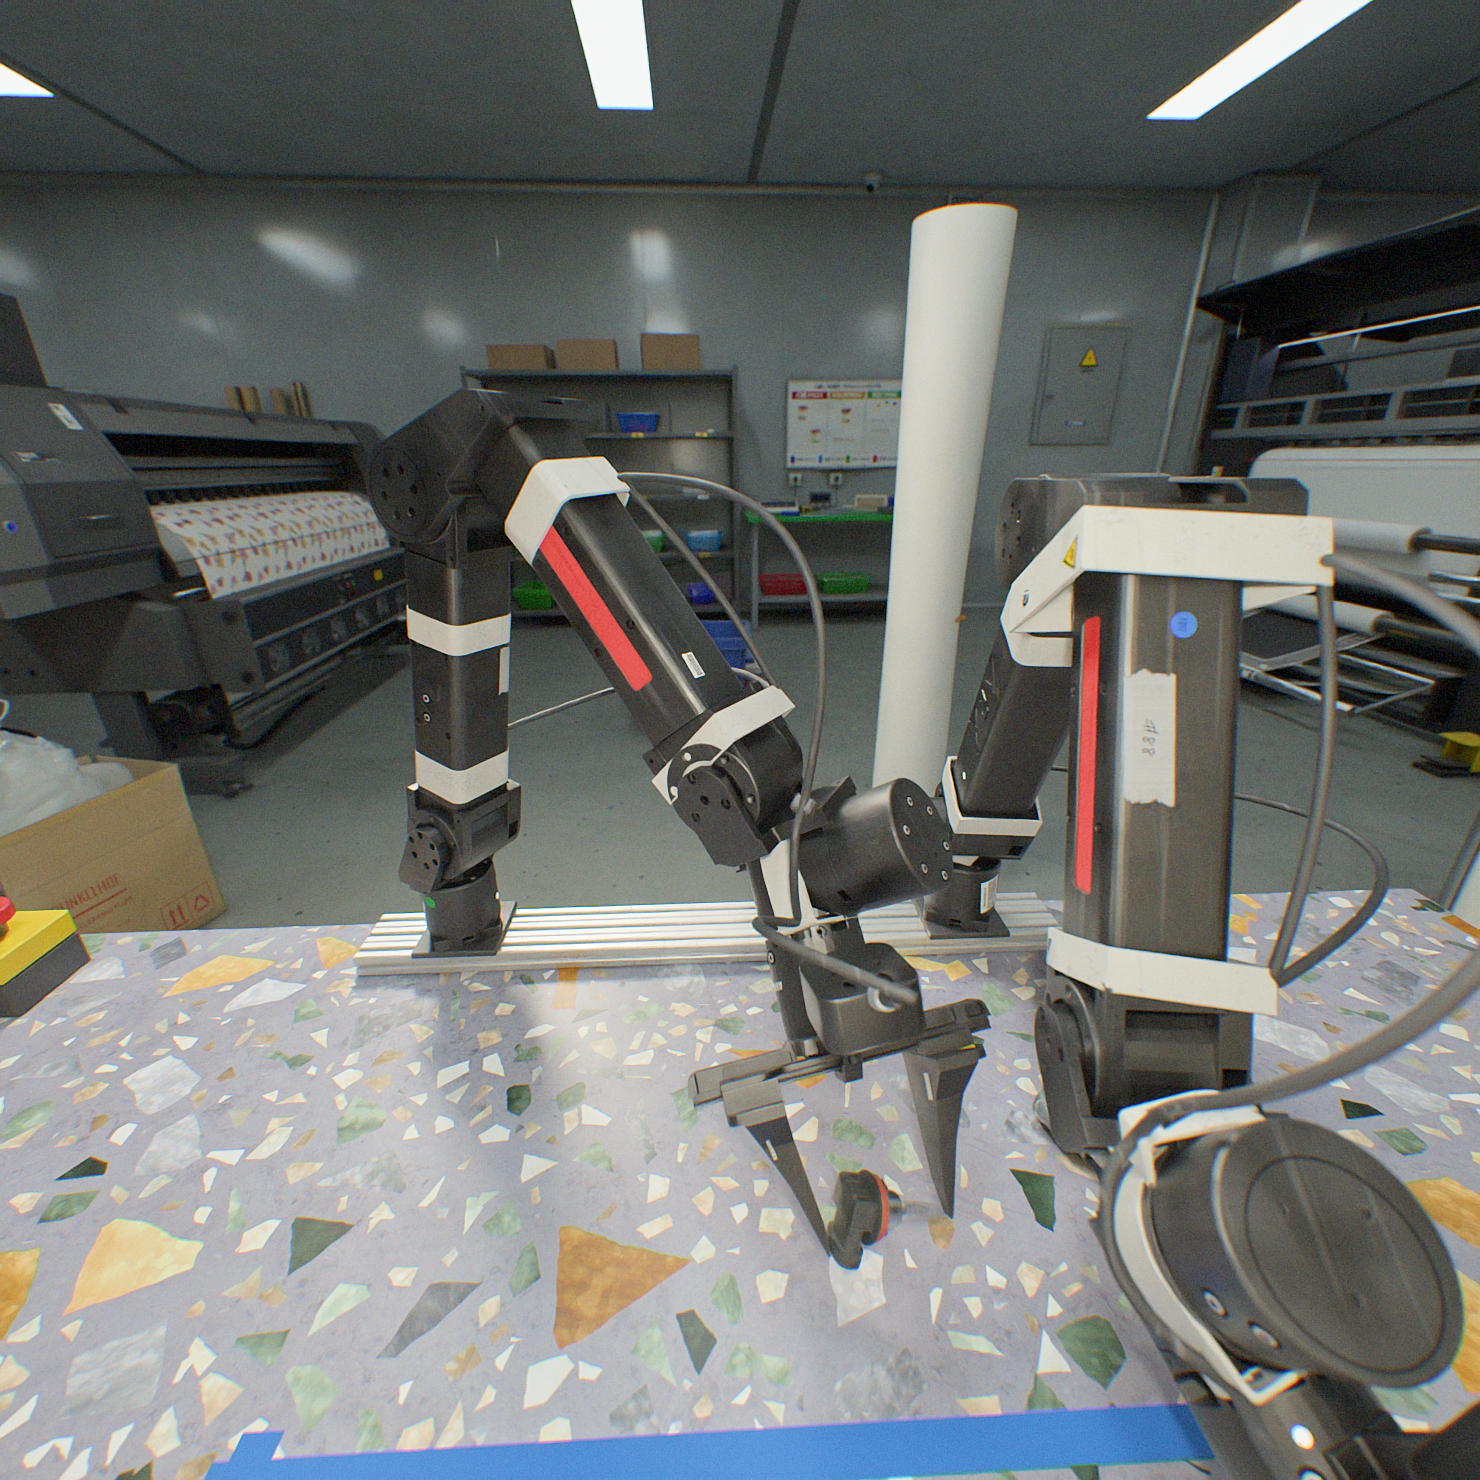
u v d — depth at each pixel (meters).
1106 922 0.283
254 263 4.504
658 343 4.470
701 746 0.367
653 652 0.366
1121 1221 0.248
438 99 3.417
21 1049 0.508
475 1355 0.331
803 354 4.918
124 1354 0.333
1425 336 4.716
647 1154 0.426
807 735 3.083
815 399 5.023
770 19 2.821
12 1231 0.387
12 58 3.046
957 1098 0.356
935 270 1.369
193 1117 0.453
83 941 0.622
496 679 0.484
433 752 0.490
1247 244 4.553
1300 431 4.242
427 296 4.636
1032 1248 0.374
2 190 4.280
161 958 0.600
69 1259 0.373
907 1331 0.339
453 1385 0.321
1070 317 4.941
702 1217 0.390
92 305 4.533
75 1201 0.403
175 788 1.744
